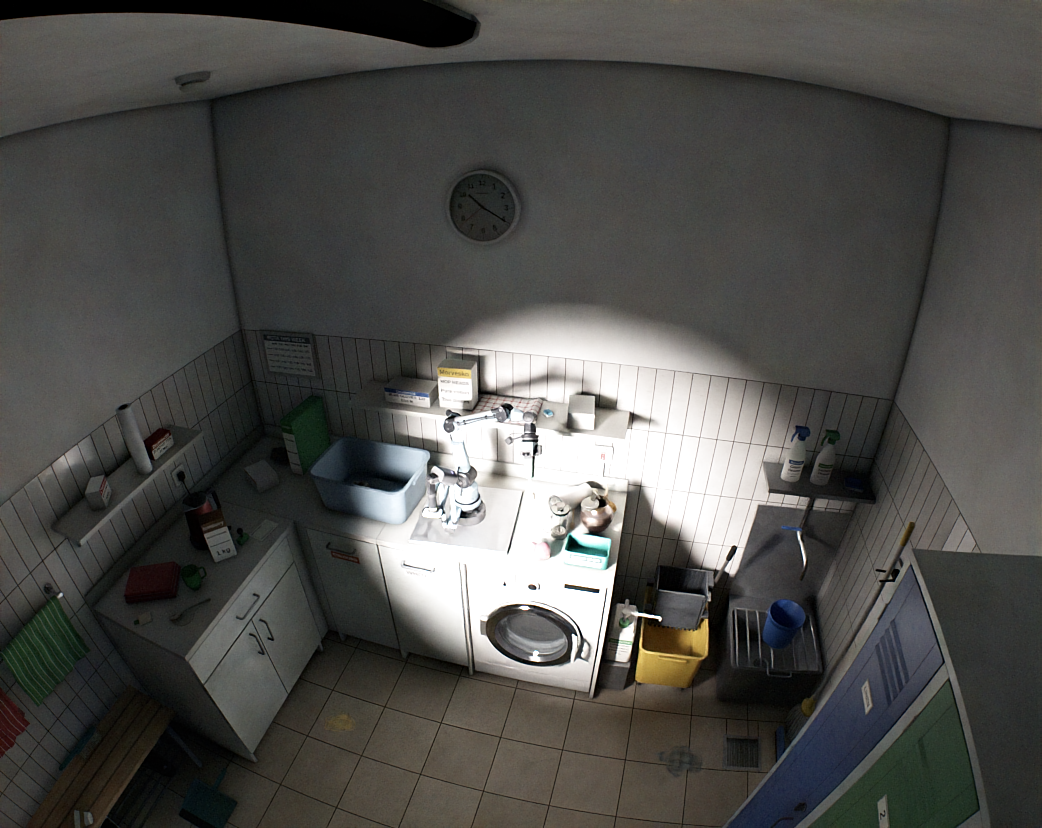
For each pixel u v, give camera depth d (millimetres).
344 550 2456
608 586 2145
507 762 2290
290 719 2423
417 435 2799
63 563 1721
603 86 1828
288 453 2701
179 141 2065
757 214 1909
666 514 2655
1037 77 516
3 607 1403
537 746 2366
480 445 2730
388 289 2450
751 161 1821
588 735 2411
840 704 1138
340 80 2026
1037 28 332
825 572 2581
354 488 2369
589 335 2323
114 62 777
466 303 2392
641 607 3000
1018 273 1167
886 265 1842
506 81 1900
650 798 2092
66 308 1667
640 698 2583
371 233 2338
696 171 1896
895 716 855
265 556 2237
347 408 2832
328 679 2663
